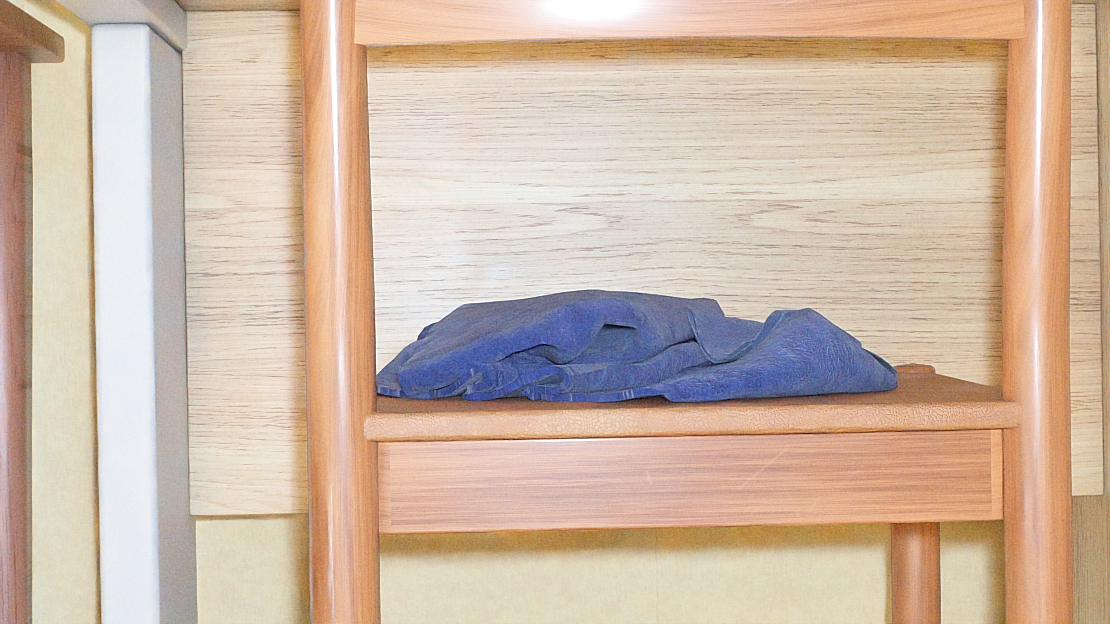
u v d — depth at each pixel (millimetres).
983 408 878
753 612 1564
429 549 1551
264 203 1365
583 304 956
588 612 1557
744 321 1046
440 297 1371
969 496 891
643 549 1560
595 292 1015
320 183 852
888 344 1388
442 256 1371
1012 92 874
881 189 1387
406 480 878
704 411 872
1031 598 877
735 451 885
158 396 1237
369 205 866
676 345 1003
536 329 946
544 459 881
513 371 953
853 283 1386
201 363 1363
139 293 1222
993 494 892
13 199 1439
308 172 856
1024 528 879
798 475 887
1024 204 873
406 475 878
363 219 860
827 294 1385
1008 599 888
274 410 1365
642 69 1378
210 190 1363
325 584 861
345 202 853
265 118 1365
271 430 1365
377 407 910
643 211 1378
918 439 890
